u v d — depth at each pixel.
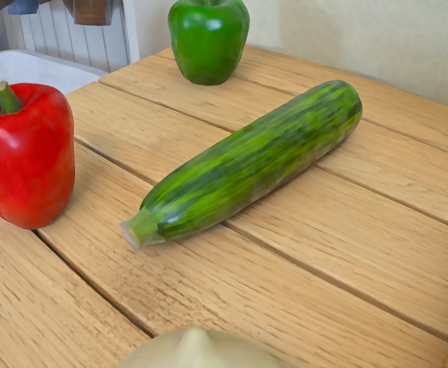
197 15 0.393
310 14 0.476
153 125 0.390
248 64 0.488
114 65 0.769
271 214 0.288
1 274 0.255
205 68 0.424
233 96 0.425
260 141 0.278
